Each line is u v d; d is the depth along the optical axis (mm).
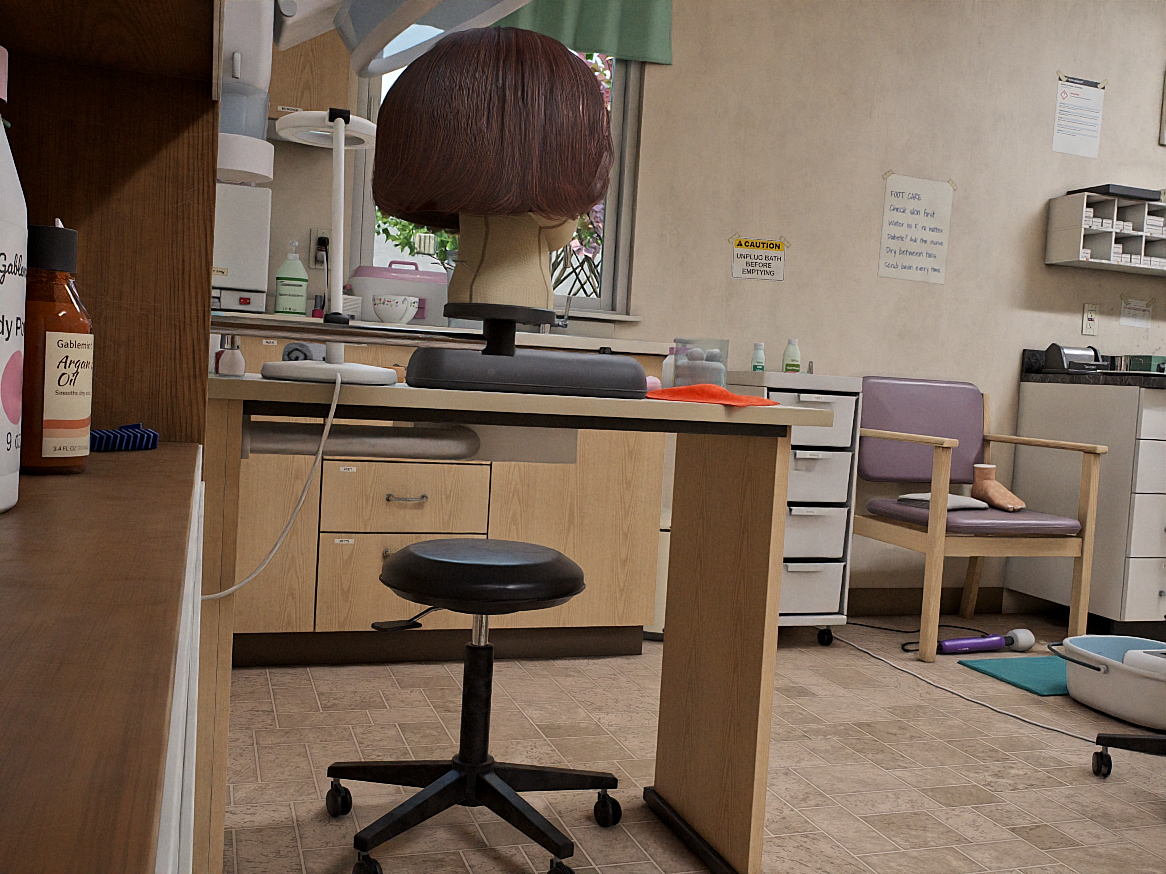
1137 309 4219
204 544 1375
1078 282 4120
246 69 959
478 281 1076
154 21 605
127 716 187
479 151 1009
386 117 1060
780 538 1679
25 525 372
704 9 3561
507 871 1757
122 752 170
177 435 742
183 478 535
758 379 3284
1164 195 4057
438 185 1018
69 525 378
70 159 710
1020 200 4010
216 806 1401
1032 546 3394
